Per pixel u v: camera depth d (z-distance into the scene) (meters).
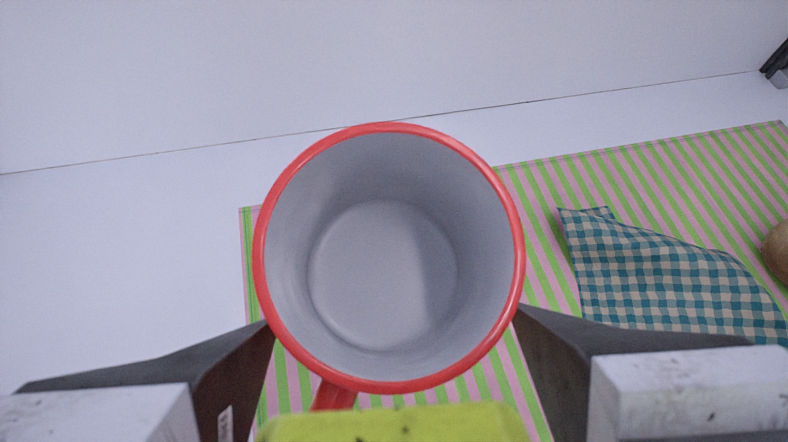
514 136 0.520
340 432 0.055
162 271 0.406
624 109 0.556
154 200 0.445
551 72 0.519
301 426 0.056
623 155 0.514
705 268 0.388
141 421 0.076
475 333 0.141
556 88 0.544
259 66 0.418
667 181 0.497
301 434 0.055
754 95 0.585
